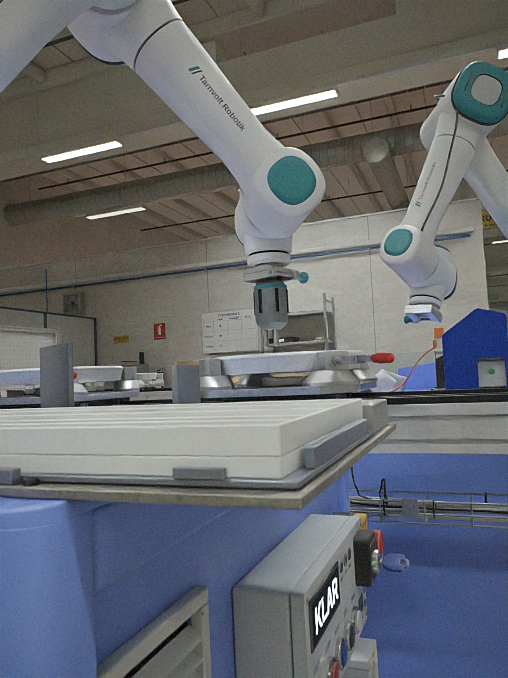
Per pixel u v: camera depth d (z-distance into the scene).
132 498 0.288
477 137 1.652
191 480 0.289
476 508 1.260
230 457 0.285
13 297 9.607
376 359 0.929
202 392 1.155
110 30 1.012
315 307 7.627
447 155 1.639
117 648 0.360
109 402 1.500
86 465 0.317
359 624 0.664
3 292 9.687
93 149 7.183
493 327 1.440
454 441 0.990
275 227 1.089
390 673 1.485
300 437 0.308
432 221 1.635
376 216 7.374
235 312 8.049
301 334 7.684
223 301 8.140
